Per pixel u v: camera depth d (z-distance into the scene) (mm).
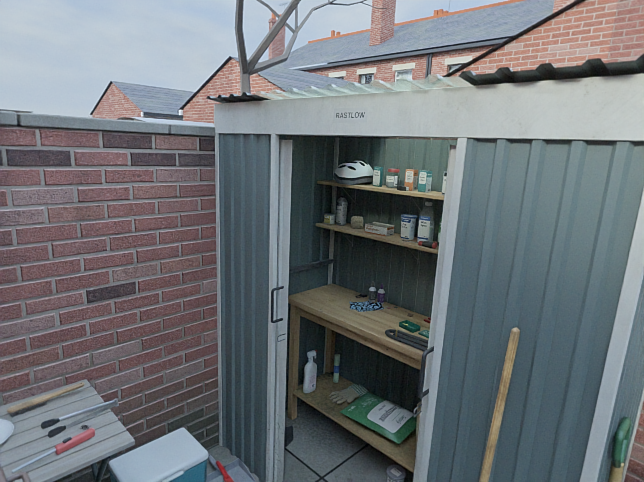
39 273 1705
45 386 1804
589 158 1012
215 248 2269
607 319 1029
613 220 985
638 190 953
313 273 2822
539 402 1169
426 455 1452
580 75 1012
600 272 1016
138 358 2078
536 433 1189
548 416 1160
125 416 2089
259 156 1920
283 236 1930
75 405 1695
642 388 1663
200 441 2456
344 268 2847
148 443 2077
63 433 1533
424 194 2102
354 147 2648
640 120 920
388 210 2527
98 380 1966
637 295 970
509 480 1266
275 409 2146
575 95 1000
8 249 1616
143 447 2047
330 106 1552
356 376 2918
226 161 2115
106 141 1788
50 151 1652
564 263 1077
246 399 2281
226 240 2213
